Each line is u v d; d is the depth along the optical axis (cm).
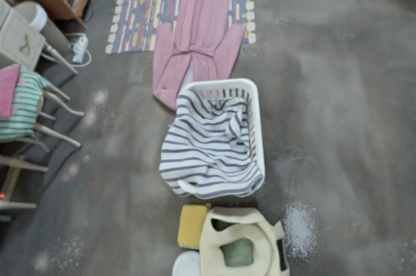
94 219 116.7
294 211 103.9
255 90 99.9
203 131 108.8
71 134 137.2
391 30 128.9
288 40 137.2
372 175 104.2
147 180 119.7
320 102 120.3
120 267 106.7
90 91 146.6
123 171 123.6
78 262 110.4
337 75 124.3
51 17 156.9
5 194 126.1
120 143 129.9
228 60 135.1
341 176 106.0
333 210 101.6
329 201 103.1
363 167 105.9
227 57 136.2
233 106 114.9
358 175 105.0
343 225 98.9
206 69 135.8
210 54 137.9
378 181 102.9
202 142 108.7
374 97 116.8
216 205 110.0
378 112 113.8
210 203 108.9
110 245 110.9
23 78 98.7
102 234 113.4
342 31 133.6
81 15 159.9
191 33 144.7
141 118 133.6
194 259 102.7
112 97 142.2
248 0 153.4
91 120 138.5
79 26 170.1
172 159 92.6
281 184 108.9
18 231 120.6
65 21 174.5
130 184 120.4
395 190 100.6
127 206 116.5
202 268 88.2
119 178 122.5
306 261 96.4
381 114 113.2
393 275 90.4
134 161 124.6
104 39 161.2
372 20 133.1
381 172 104.0
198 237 101.3
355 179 104.6
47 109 146.8
